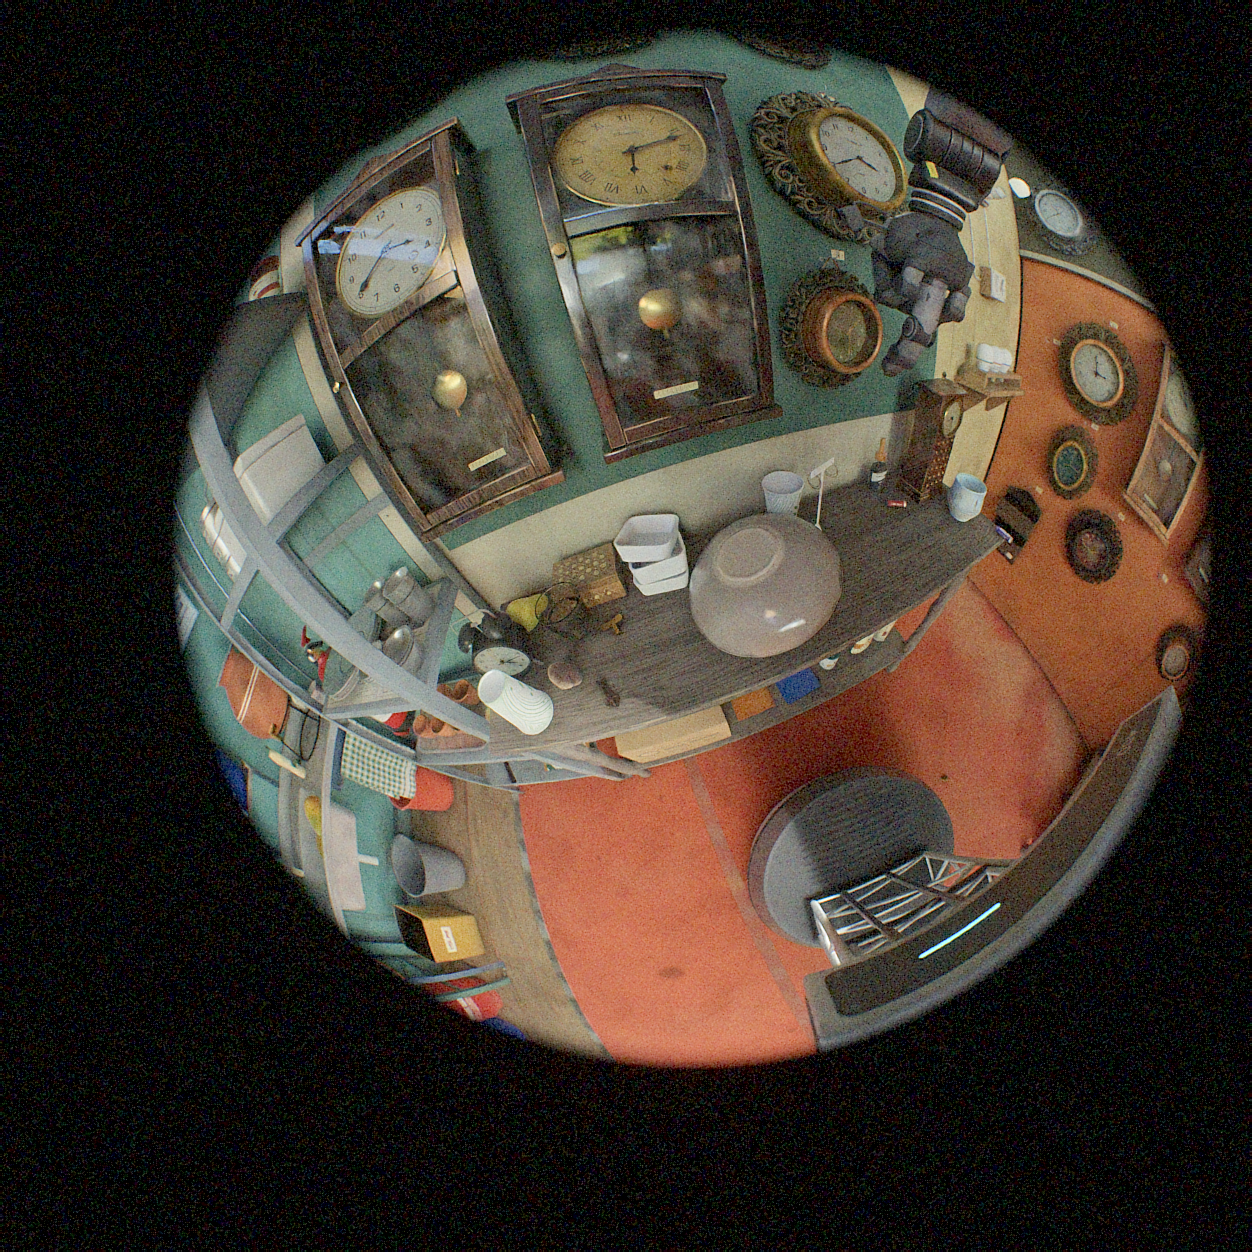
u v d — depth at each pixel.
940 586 0.440
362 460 0.317
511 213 0.187
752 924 0.450
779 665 0.416
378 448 0.245
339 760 0.335
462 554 0.517
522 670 0.447
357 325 0.150
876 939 0.129
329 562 0.375
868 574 0.496
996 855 0.301
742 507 0.661
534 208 0.194
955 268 0.124
